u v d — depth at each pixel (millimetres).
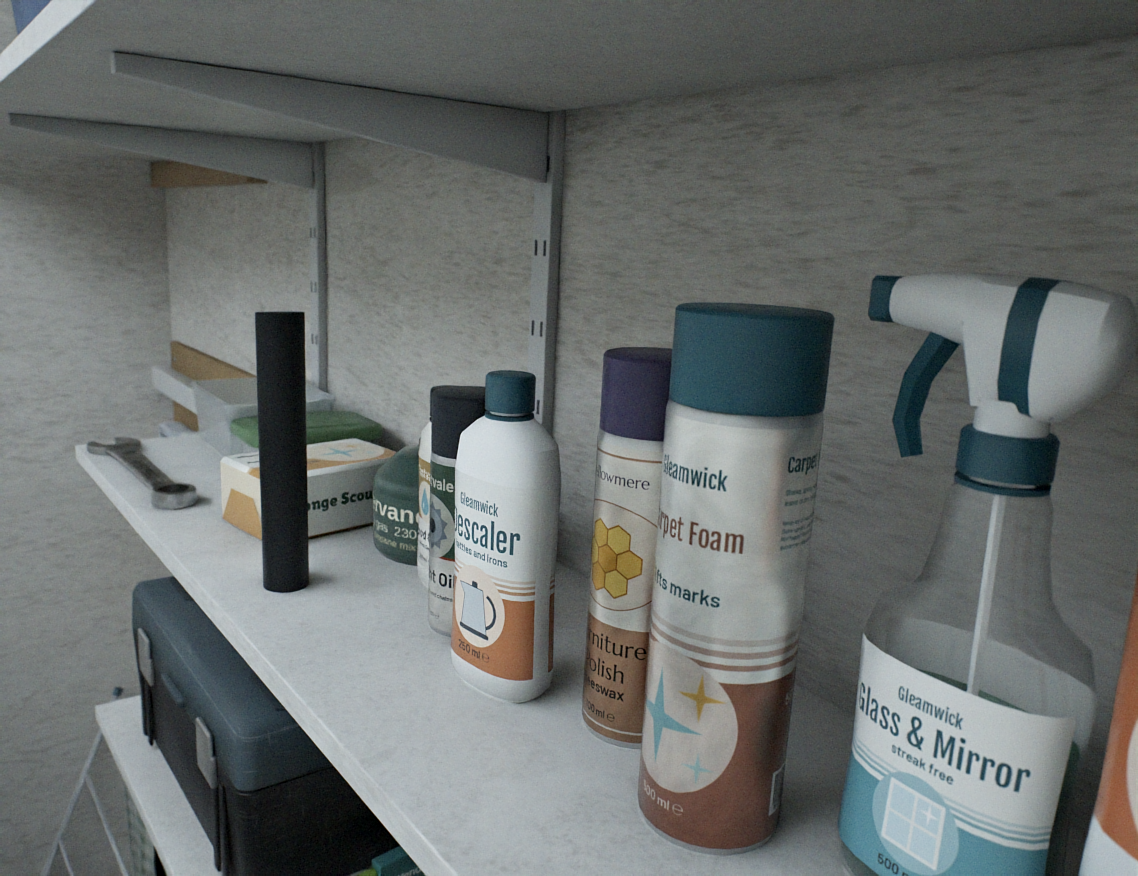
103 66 582
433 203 882
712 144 588
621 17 389
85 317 1617
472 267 836
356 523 803
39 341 1582
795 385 355
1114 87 399
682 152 610
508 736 487
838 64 467
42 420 1610
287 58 523
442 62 513
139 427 1709
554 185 710
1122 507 413
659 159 628
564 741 484
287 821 796
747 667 379
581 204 701
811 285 537
